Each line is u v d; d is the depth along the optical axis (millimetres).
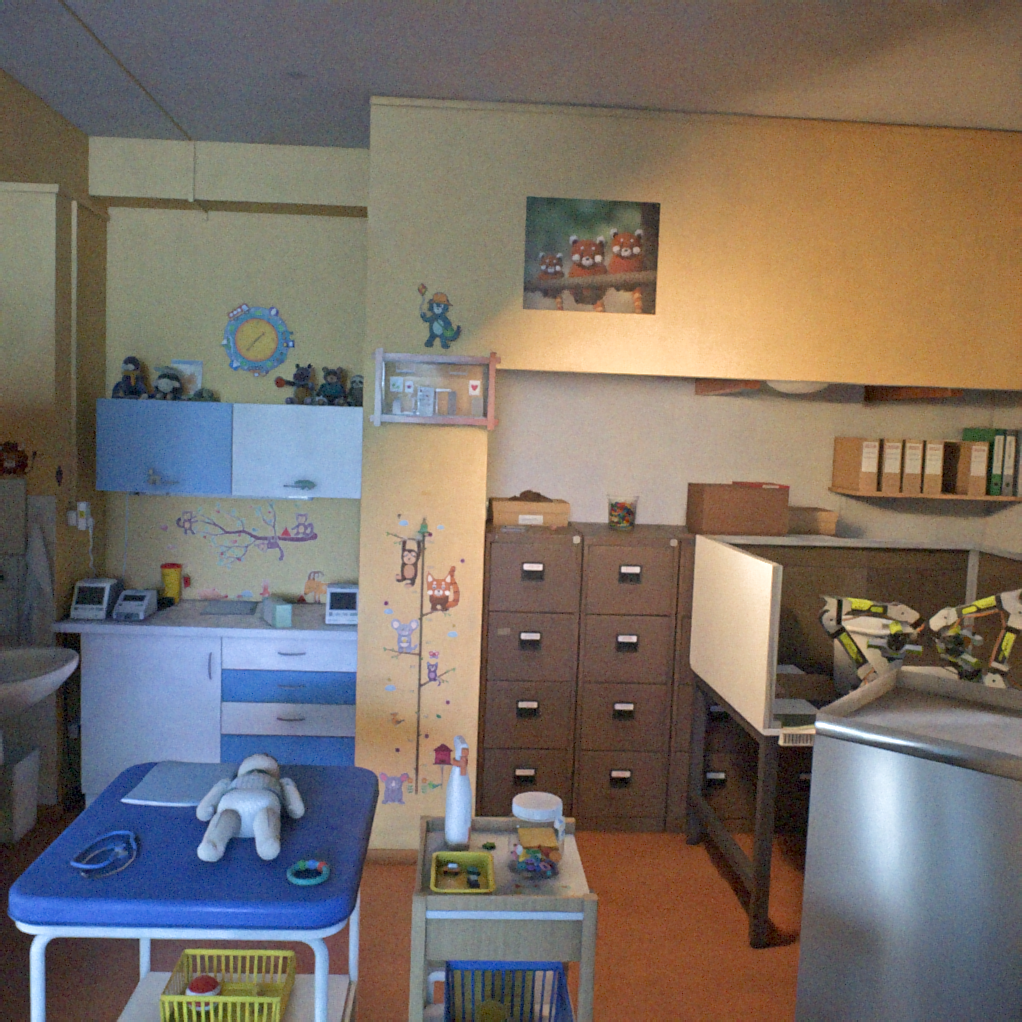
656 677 4229
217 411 4301
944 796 2020
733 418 4807
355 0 2836
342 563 4777
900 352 3840
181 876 2024
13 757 4111
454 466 3796
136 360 4408
